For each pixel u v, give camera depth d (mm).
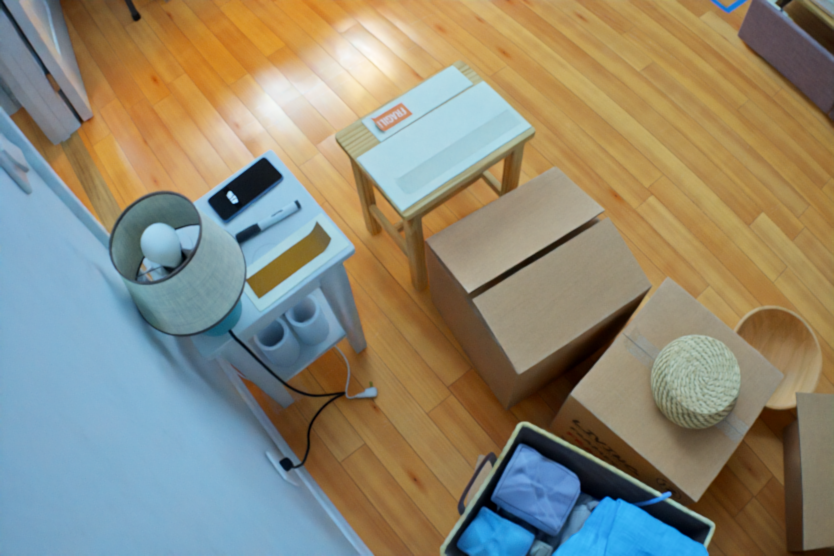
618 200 1890
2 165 663
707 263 1799
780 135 1970
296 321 1571
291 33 2210
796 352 1624
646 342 1351
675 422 1233
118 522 377
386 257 1847
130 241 987
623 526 1020
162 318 960
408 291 1805
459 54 2132
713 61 2101
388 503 1583
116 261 928
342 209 1914
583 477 1167
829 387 1631
